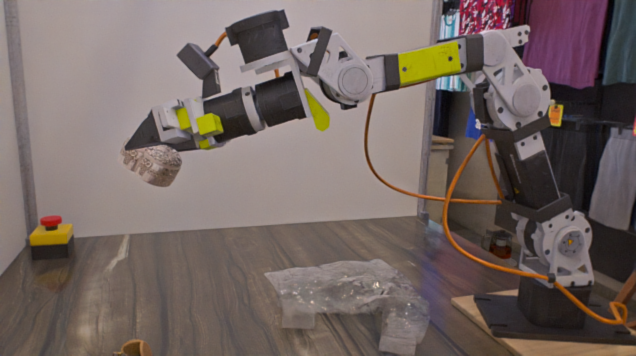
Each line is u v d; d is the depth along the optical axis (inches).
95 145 41.82
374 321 29.59
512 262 123.09
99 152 42.04
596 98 105.18
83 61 40.17
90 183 42.35
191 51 22.03
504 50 23.30
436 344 27.19
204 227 46.30
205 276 35.46
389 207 52.02
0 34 36.11
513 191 27.66
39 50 39.03
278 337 27.44
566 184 101.10
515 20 109.92
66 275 34.87
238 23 21.28
